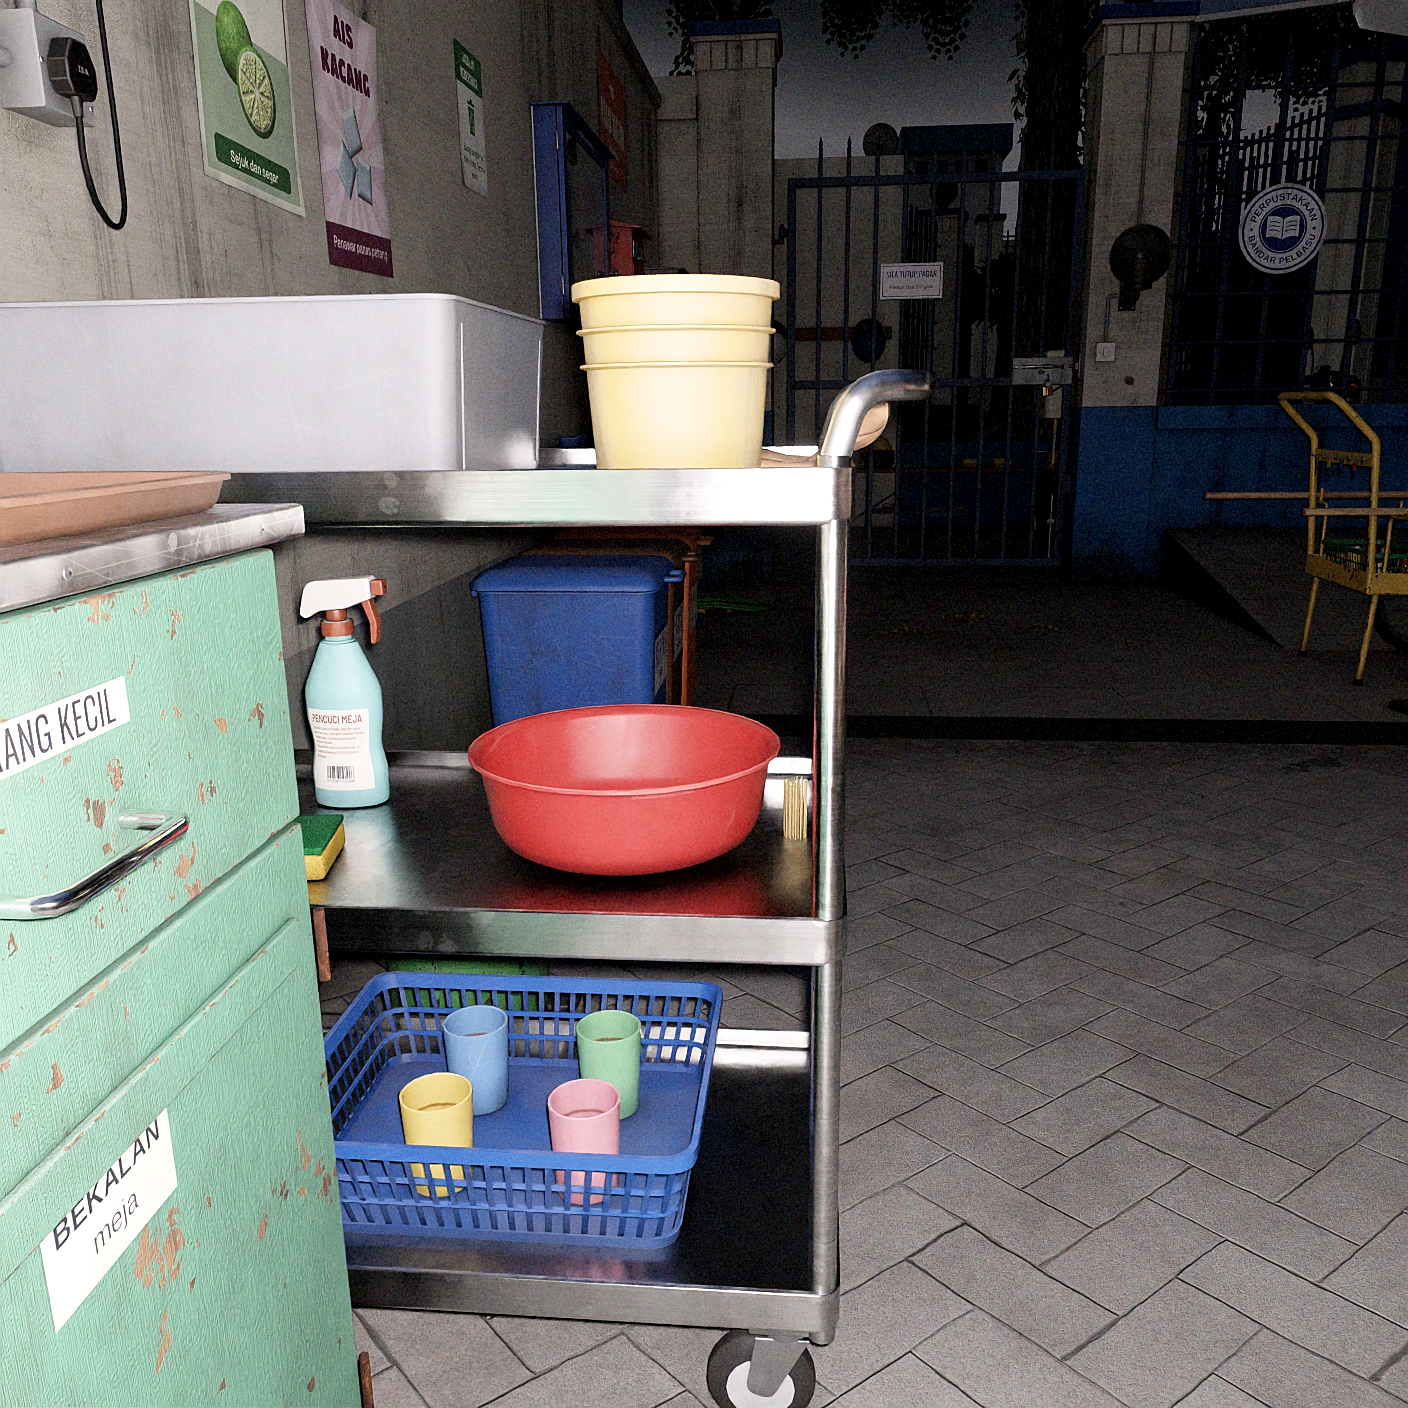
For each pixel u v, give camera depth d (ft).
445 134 8.269
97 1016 1.766
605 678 7.822
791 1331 3.369
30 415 3.100
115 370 3.041
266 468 3.087
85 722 1.726
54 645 1.656
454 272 8.508
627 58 15.912
